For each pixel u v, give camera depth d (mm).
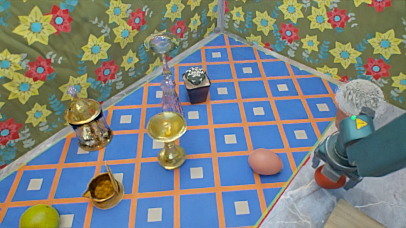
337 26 799
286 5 865
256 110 804
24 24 558
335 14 783
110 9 694
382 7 695
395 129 319
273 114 793
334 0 762
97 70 753
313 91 858
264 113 796
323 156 515
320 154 518
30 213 527
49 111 699
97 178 618
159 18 834
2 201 616
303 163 686
